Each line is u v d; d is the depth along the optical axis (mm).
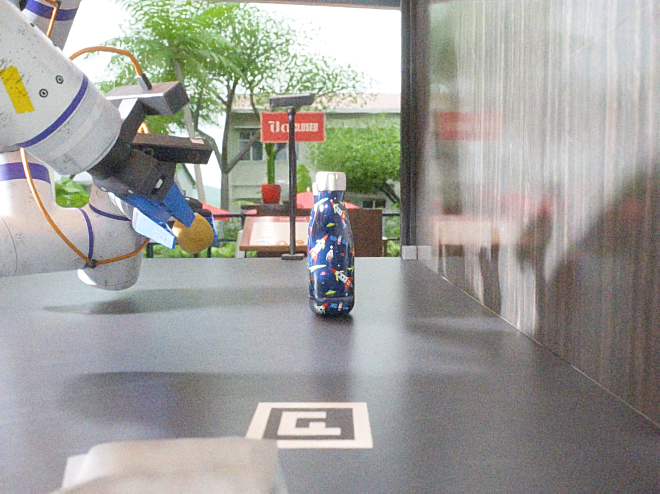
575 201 532
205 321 759
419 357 575
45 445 363
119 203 833
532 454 348
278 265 1460
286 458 346
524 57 672
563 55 555
